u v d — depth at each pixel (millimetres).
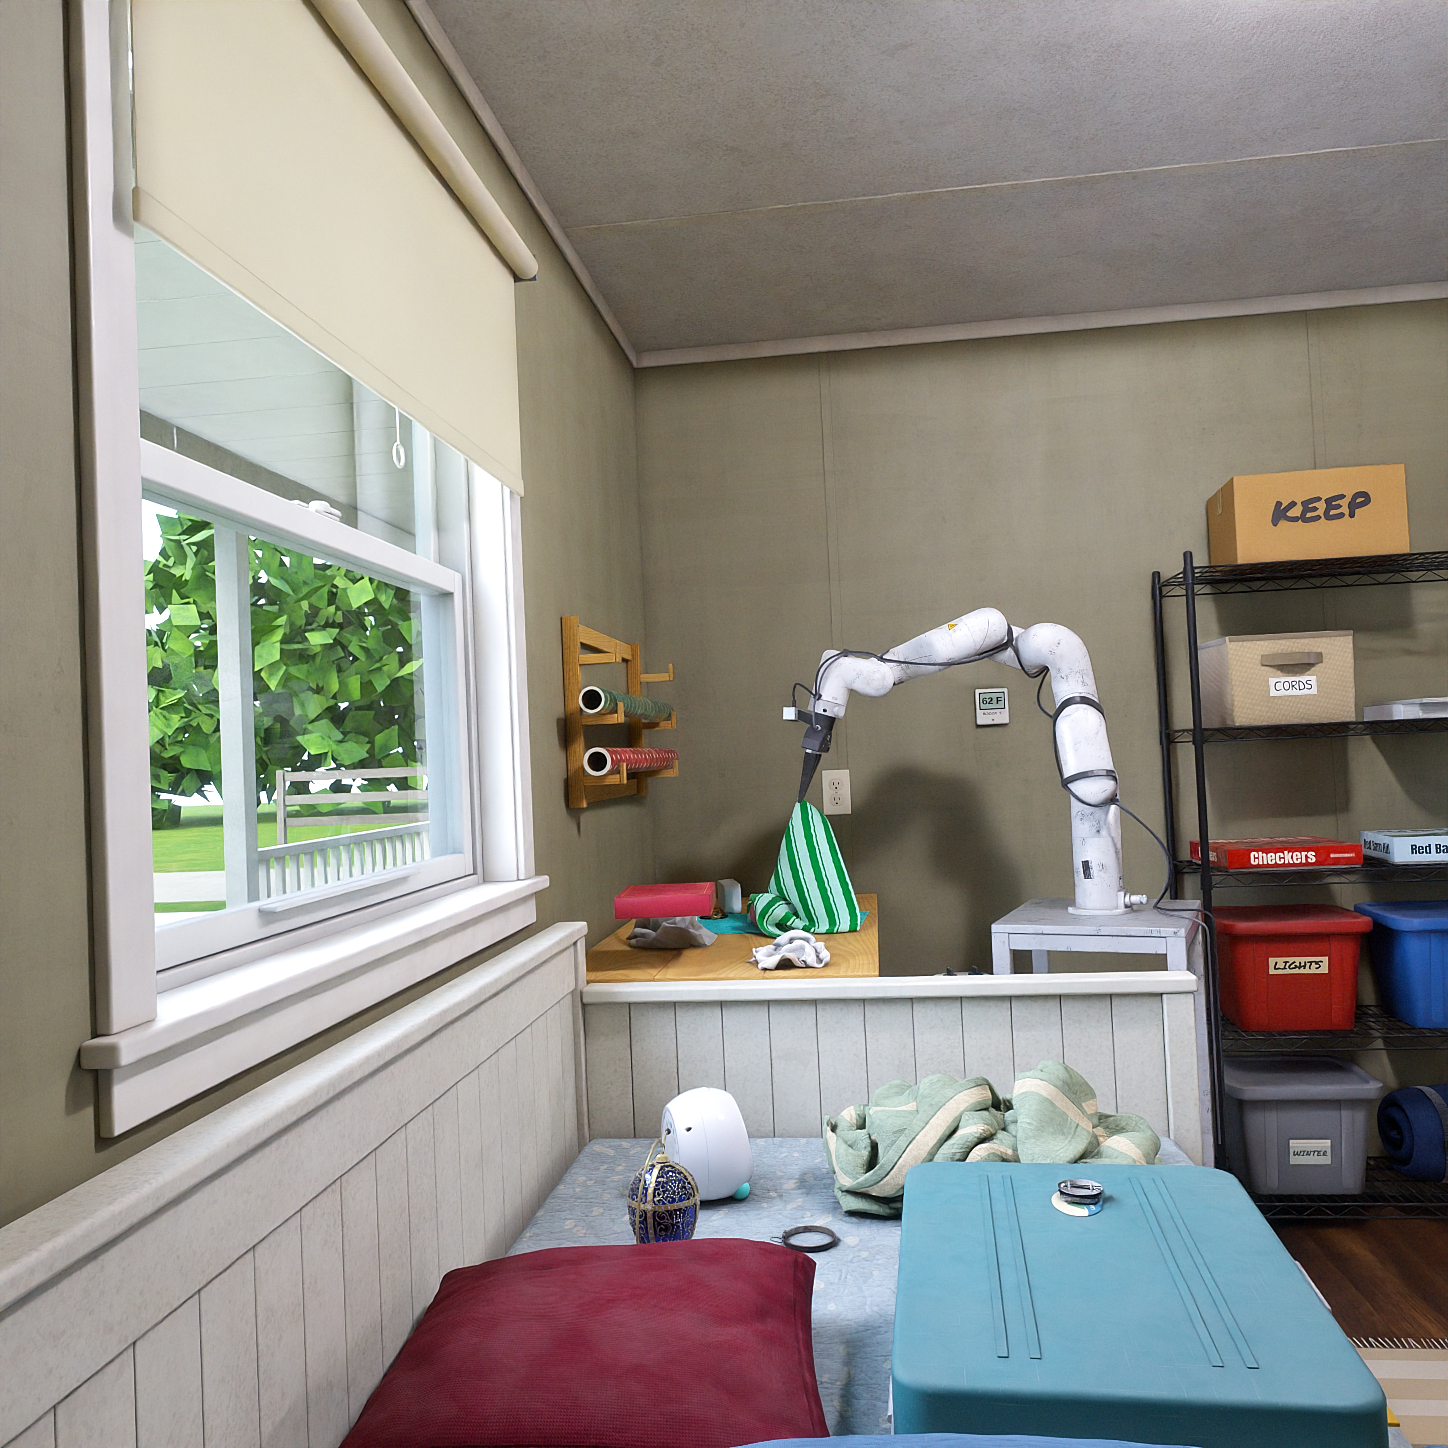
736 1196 1586
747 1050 1899
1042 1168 1230
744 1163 1573
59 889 844
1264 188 2346
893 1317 1245
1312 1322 885
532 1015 1681
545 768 2108
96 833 879
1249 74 1937
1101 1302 931
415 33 1637
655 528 3117
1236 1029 2671
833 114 2003
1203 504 2942
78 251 892
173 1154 838
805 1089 1885
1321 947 2608
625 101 1935
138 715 923
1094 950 2230
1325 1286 2396
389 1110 1186
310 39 1247
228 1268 898
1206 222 2491
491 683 1920
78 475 886
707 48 1800
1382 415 2893
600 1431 900
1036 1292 953
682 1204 1309
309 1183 1016
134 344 941
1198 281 2813
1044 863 2970
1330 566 2737
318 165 1252
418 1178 1265
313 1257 1029
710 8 1704
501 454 1844
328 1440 1040
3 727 797
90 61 903
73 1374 715
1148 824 2940
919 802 3013
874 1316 1249
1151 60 1884
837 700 2413
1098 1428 799
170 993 1041
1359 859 2597
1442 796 2855
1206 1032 2487
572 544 2382
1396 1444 986
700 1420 907
